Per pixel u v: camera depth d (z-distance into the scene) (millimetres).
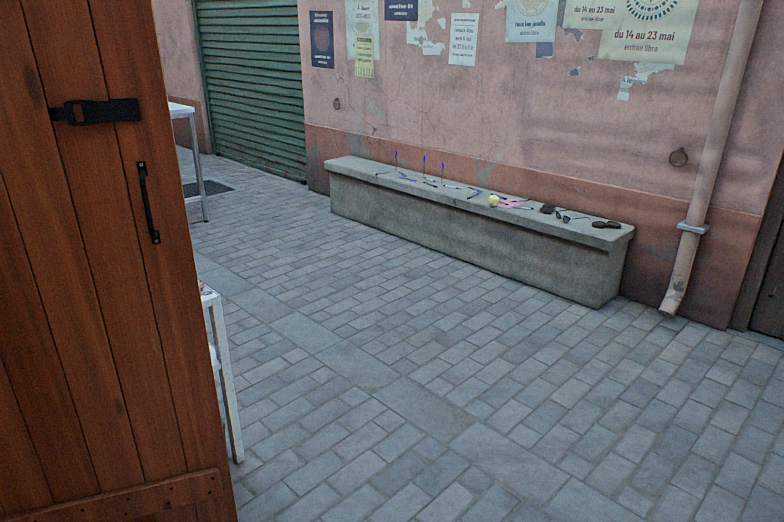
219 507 1536
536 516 1641
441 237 3491
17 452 1264
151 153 1100
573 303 2912
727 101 2275
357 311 2814
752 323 2630
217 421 1416
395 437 1954
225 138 5931
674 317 2769
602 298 2820
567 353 2466
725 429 2002
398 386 2230
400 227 3750
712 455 1879
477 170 3438
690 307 2724
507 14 2982
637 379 2286
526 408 2104
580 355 2448
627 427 2013
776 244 2458
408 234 3712
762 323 2598
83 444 1313
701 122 2453
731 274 2540
